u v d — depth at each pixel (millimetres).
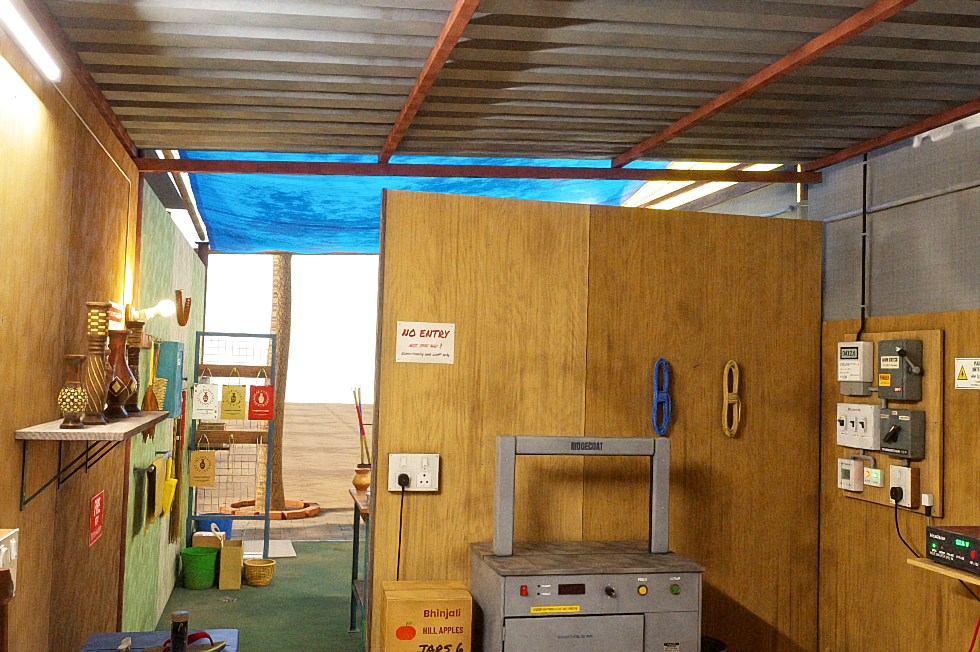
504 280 4122
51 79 2221
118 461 3572
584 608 3538
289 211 5740
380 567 3944
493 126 3658
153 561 4840
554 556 3755
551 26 2531
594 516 4171
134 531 4089
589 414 4186
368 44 2619
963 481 3515
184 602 5636
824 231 4553
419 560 3983
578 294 4198
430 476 3961
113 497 3490
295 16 2393
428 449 4013
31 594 2313
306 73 2931
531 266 4154
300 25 2457
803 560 4397
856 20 2475
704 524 4290
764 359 4396
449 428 4037
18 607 2195
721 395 4337
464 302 4077
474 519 4045
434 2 2325
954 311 3598
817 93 3249
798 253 4461
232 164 3837
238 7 2341
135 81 2898
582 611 3536
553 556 3755
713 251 4360
